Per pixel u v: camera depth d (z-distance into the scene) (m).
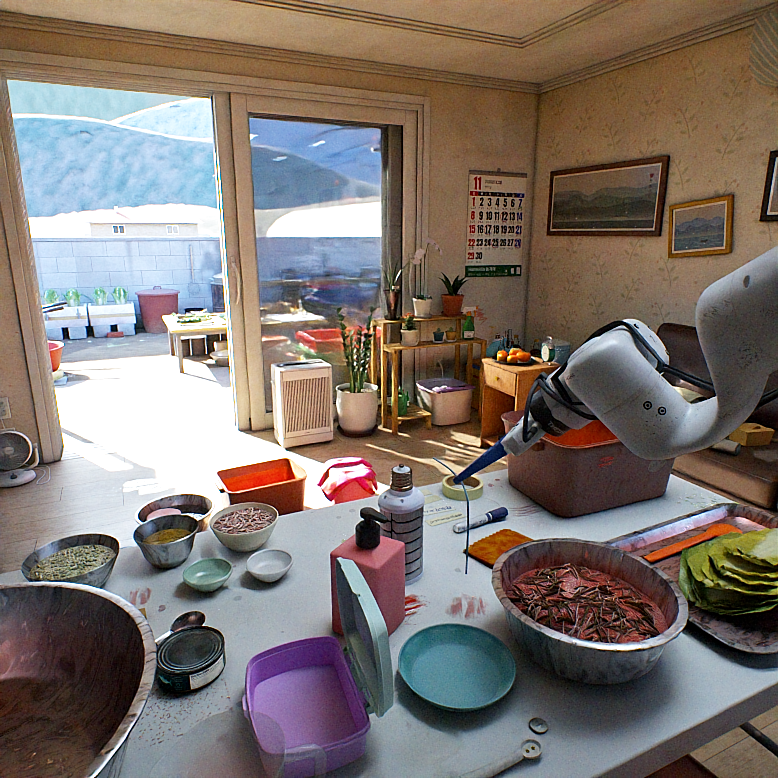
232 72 3.247
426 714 0.673
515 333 4.536
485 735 0.645
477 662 0.747
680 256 3.213
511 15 2.774
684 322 3.263
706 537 1.039
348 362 3.676
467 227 4.124
